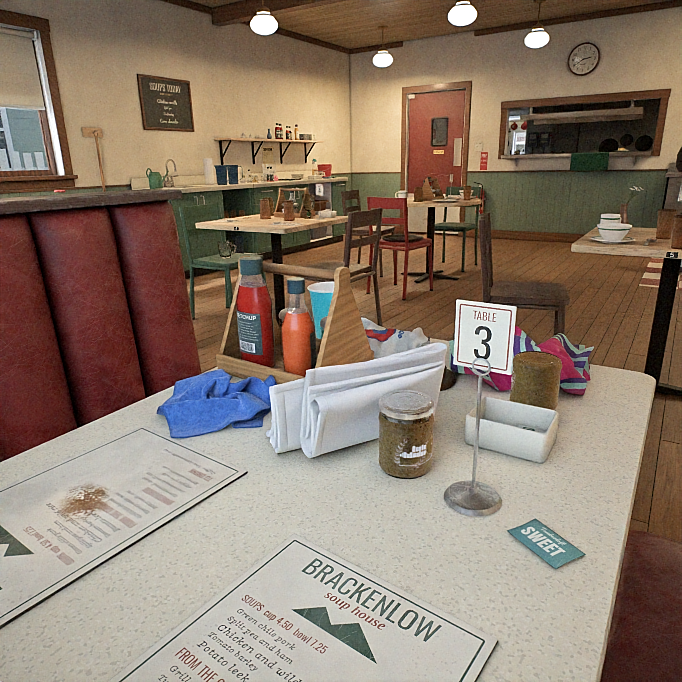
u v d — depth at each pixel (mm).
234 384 823
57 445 732
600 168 6688
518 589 470
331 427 651
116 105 5113
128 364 1323
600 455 678
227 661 404
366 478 640
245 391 857
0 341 1077
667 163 6446
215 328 3825
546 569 492
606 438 718
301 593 466
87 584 487
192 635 427
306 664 400
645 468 1996
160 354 1417
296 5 5316
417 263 6065
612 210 6896
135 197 1317
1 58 4292
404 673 391
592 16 6425
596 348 3254
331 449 670
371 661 401
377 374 669
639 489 1872
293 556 510
